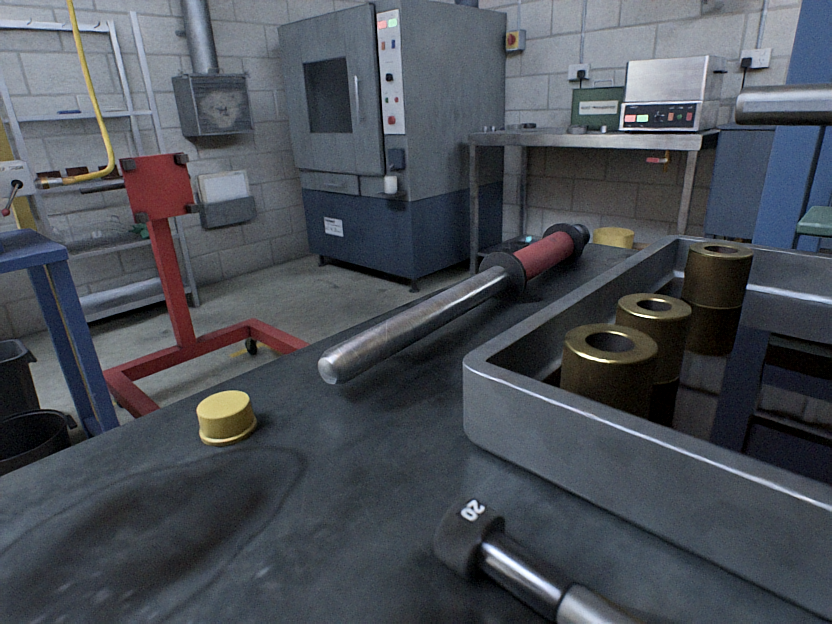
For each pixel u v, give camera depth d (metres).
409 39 2.500
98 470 0.271
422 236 2.915
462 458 0.269
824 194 0.784
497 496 0.242
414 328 0.361
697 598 0.187
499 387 0.248
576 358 0.256
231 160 3.290
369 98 2.696
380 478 0.257
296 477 0.260
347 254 3.316
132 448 0.289
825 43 0.471
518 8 2.948
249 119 3.074
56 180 1.260
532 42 2.969
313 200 3.392
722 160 1.986
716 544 0.194
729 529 0.188
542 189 3.224
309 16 3.454
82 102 2.621
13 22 2.316
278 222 3.656
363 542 0.219
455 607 0.189
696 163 2.056
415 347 0.394
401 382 0.345
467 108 2.944
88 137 2.678
